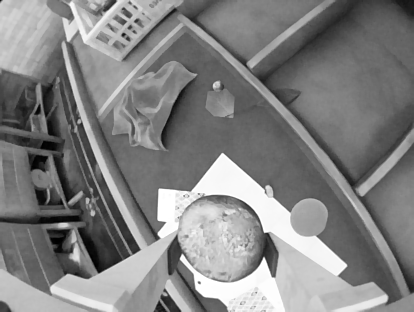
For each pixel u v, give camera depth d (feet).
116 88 1.525
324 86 0.932
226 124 1.117
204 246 0.338
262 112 1.048
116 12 1.137
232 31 1.156
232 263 0.326
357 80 0.863
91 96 1.654
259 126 1.048
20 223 4.101
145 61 1.435
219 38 1.185
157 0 1.246
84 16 1.498
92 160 5.833
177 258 0.372
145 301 0.218
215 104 1.146
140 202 1.289
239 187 1.056
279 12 1.048
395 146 0.688
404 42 0.714
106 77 1.599
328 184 0.893
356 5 0.835
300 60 0.988
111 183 1.284
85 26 1.289
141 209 1.282
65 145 6.582
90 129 1.430
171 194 1.200
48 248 4.049
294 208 0.939
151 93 1.209
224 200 0.390
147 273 0.235
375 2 0.760
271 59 0.931
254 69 0.930
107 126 1.478
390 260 0.646
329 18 0.862
